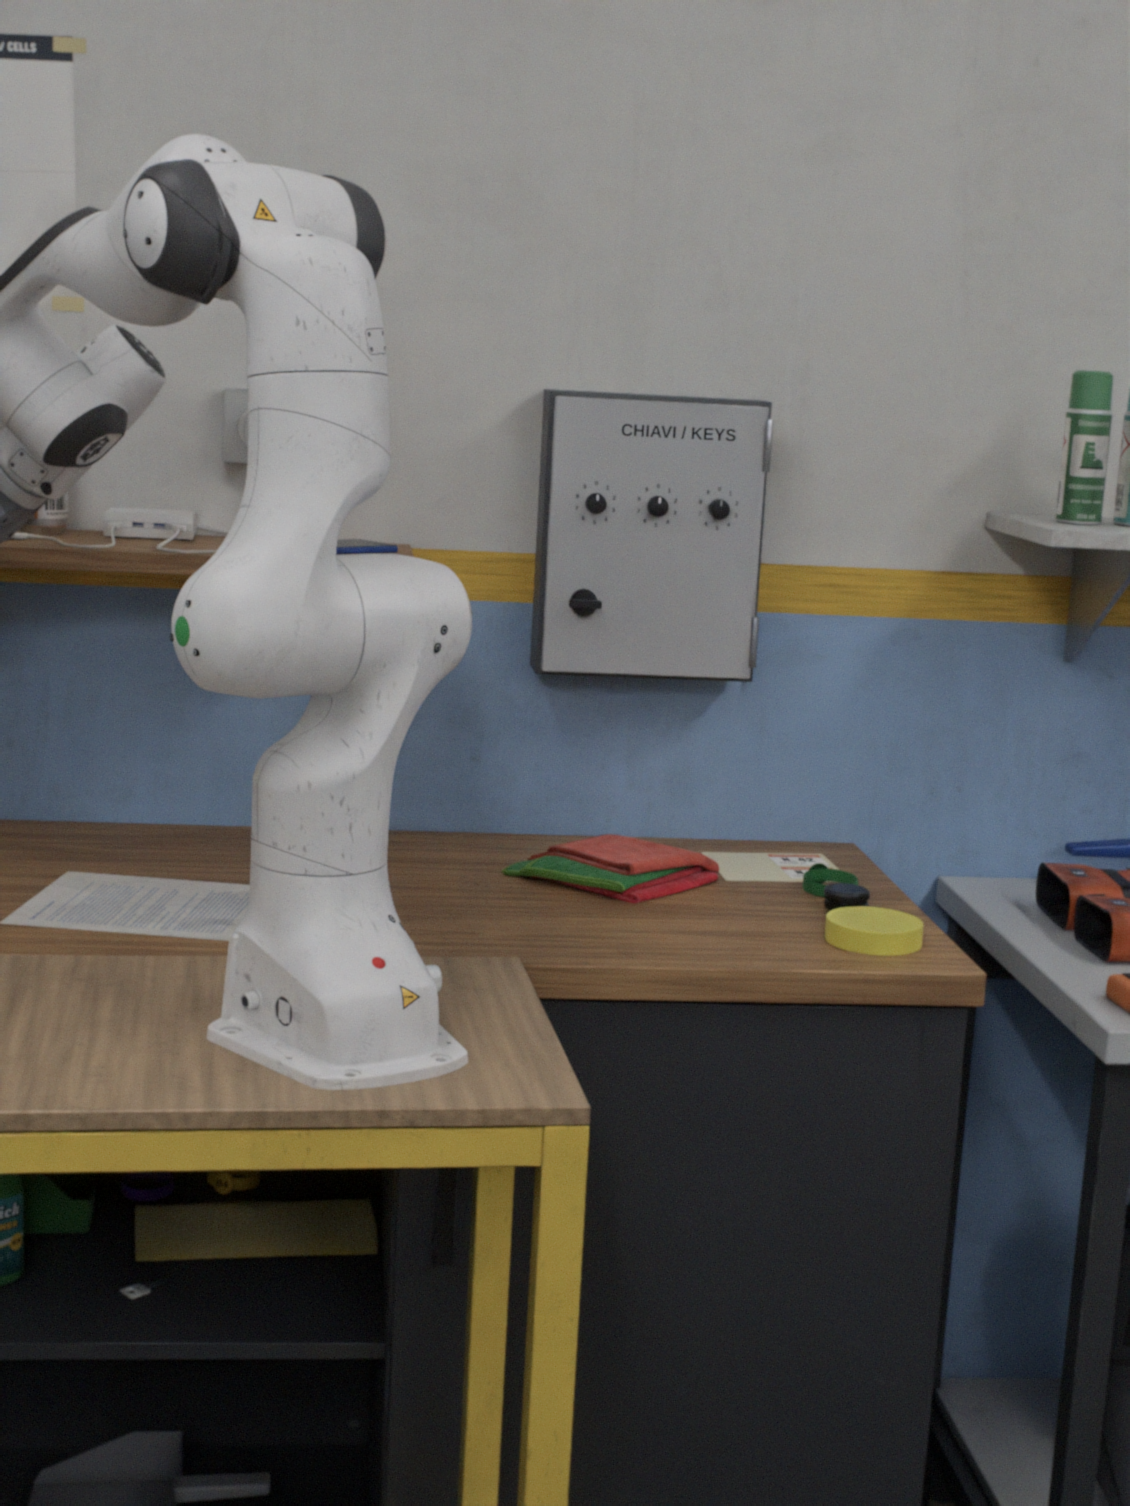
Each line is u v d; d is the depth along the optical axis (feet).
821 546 8.204
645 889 7.398
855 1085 6.763
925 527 8.234
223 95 7.638
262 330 5.168
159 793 8.118
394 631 5.285
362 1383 8.637
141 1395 8.544
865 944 6.840
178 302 5.813
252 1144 4.955
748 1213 6.812
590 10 7.716
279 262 5.151
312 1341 6.888
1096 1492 8.008
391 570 5.342
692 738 8.301
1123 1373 7.976
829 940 6.946
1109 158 8.026
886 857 8.485
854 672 8.319
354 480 5.181
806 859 8.089
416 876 7.533
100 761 8.069
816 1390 6.963
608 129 7.807
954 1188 8.591
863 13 7.822
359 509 7.985
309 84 7.662
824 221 7.958
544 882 7.546
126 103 7.608
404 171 7.758
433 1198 6.685
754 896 7.510
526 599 8.121
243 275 5.240
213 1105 4.942
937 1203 6.876
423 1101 5.042
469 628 5.471
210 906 6.982
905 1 7.830
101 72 7.578
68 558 7.164
